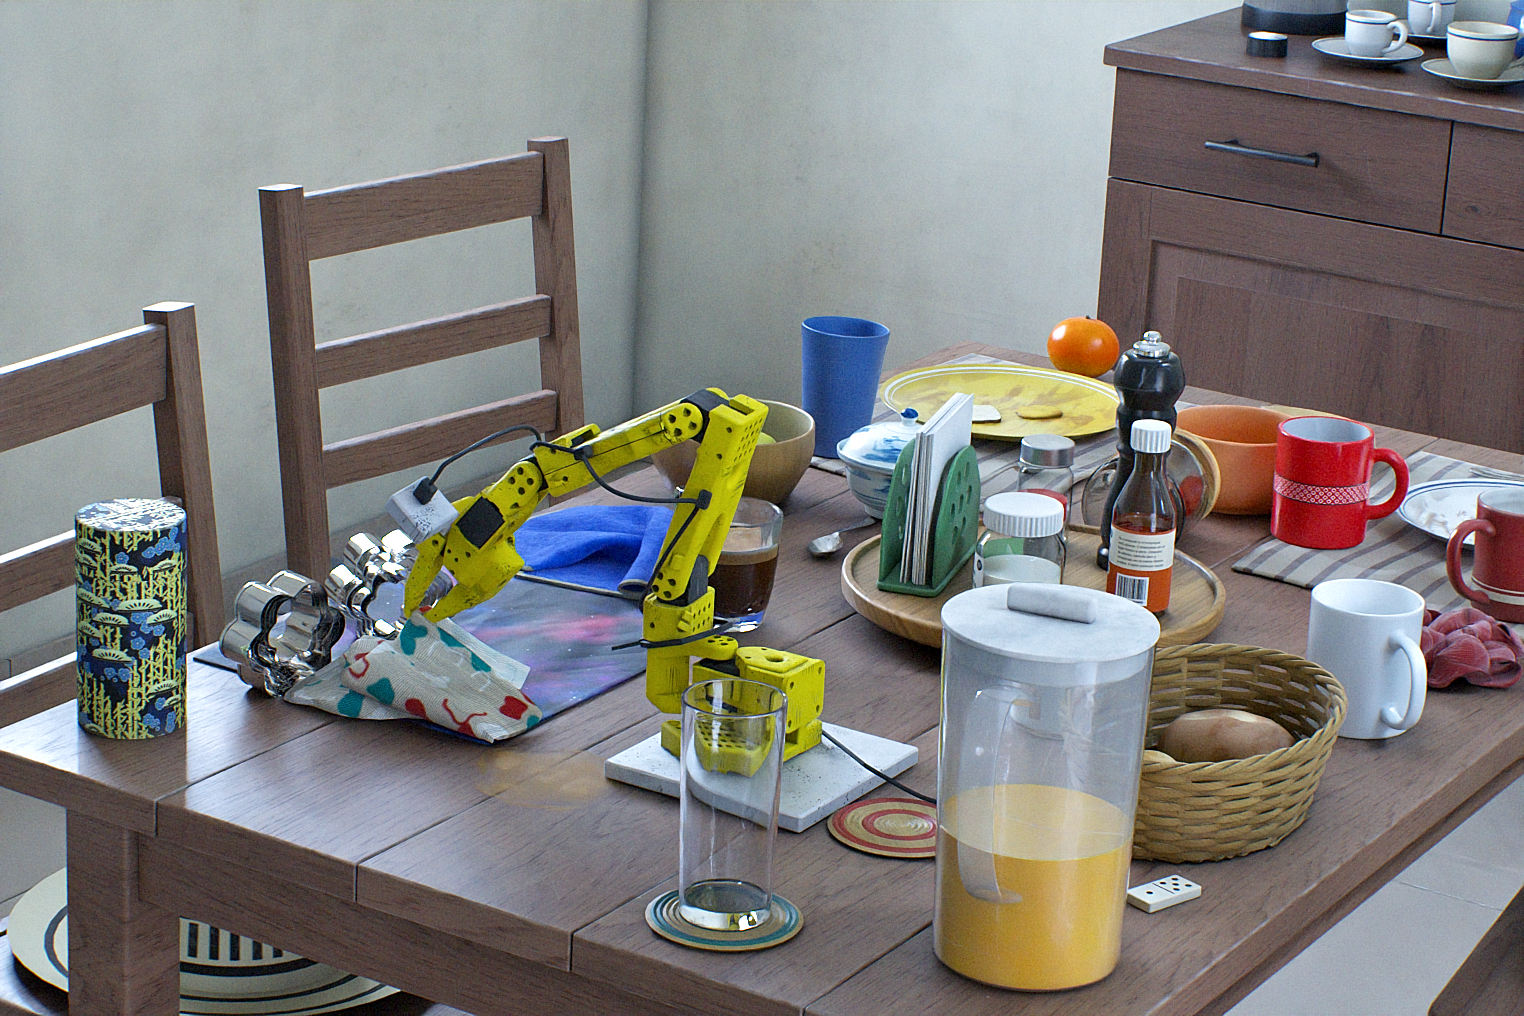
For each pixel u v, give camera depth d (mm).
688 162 5558
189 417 3059
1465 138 4403
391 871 2340
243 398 4896
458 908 2309
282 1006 2815
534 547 2950
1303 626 2874
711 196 5550
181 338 3042
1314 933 2570
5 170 4417
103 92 4537
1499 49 4429
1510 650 2765
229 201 4787
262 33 4774
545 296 3758
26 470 4559
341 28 4912
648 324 5672
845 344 3188
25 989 2827
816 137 5423
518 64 5276
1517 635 2809
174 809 2425
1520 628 2884
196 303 4773
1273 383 4622
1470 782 2615
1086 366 3488
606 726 2599
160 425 3064
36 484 4580
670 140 5567
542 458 2512
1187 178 4618
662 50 5535
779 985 2206
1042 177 5232
